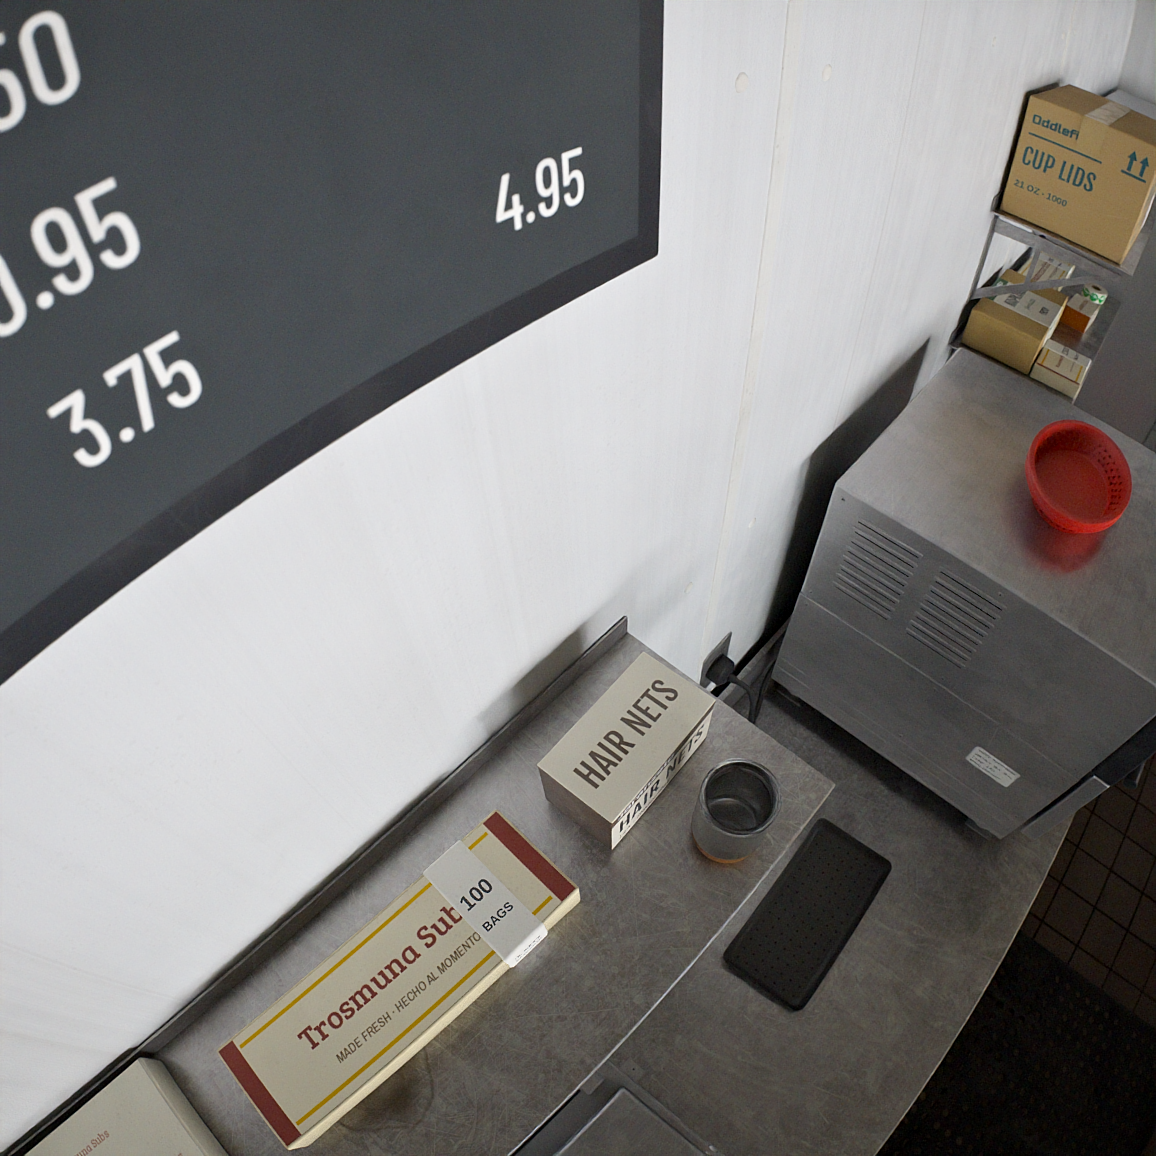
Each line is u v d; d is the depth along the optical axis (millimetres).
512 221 339
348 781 559
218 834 461
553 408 505
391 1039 516
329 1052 506
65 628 264
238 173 223
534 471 529
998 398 1109
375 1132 497
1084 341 1420
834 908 1154
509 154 312
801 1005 1041
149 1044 509
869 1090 948
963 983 1045
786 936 1128
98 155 180
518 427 487
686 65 399
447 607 538
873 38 535
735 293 608
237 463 297
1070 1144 1385
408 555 471
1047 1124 1451
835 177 628
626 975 591
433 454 437
